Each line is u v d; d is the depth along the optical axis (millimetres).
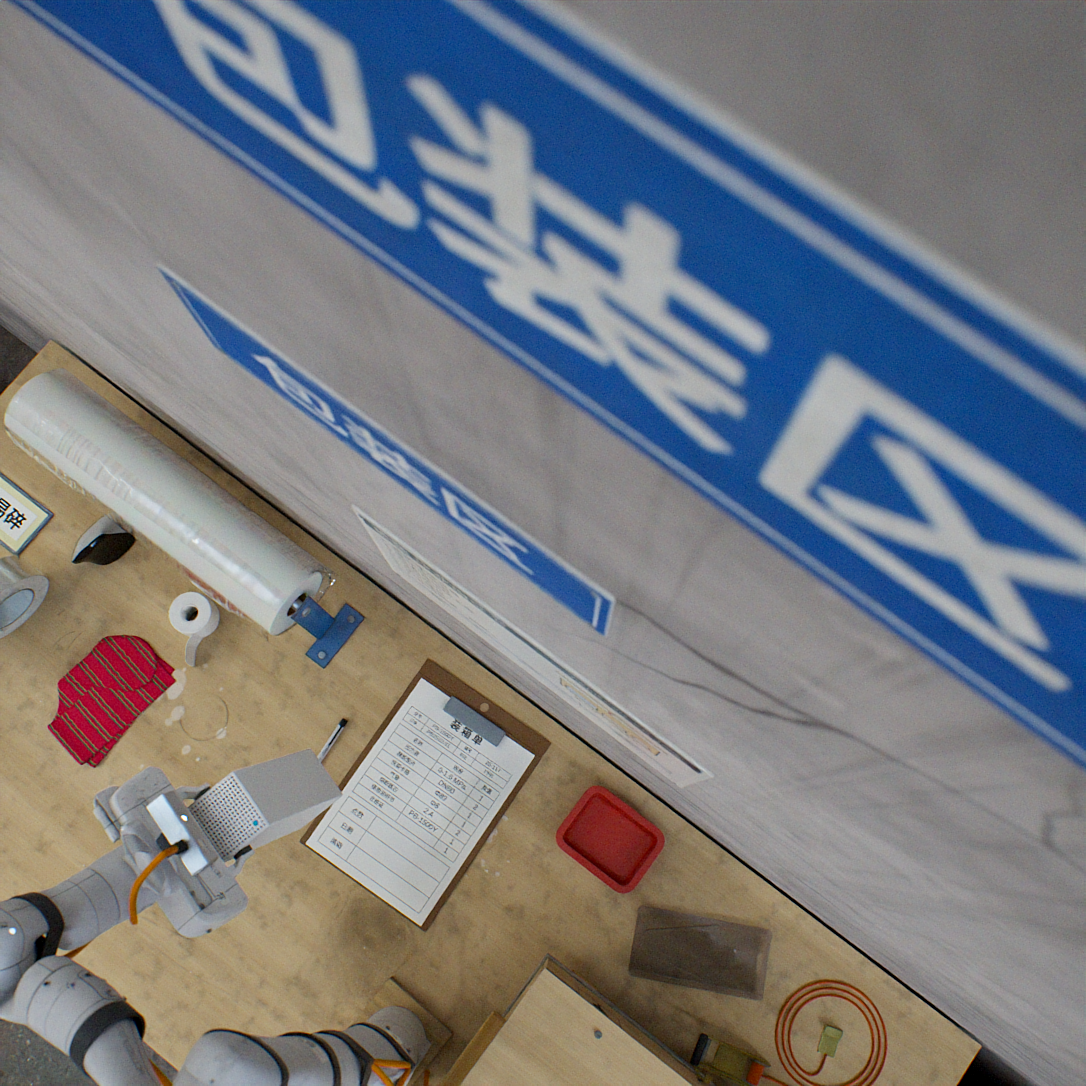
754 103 233
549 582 840
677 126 251
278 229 536
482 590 1151
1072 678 365
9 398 2029
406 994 1806
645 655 856
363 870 1858
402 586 1710
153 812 1344
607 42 245
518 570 884
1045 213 206
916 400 283
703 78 237
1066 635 341
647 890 1856
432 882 1854
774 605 525
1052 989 931
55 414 1782
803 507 391
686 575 582
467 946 1837
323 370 743
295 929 1842
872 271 249
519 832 1874
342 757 1899
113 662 1922
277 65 366
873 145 220
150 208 674
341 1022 1813
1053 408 248
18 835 1872
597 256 331
